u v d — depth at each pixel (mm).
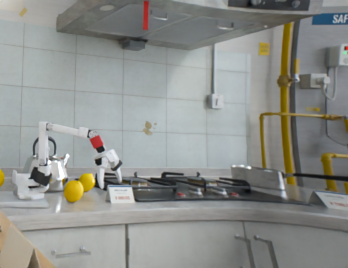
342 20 2150
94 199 1062
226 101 1909
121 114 1660
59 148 1529
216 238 1062
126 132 1664
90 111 1599
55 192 1148
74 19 1385
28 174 989
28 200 937
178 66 1805
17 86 1473
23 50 1493
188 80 1824
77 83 1582
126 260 958
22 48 1492
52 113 1527
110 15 1322
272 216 1114
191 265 1022
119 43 1668
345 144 2109
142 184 1277
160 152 1730
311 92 2080
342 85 2135
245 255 1090
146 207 986
